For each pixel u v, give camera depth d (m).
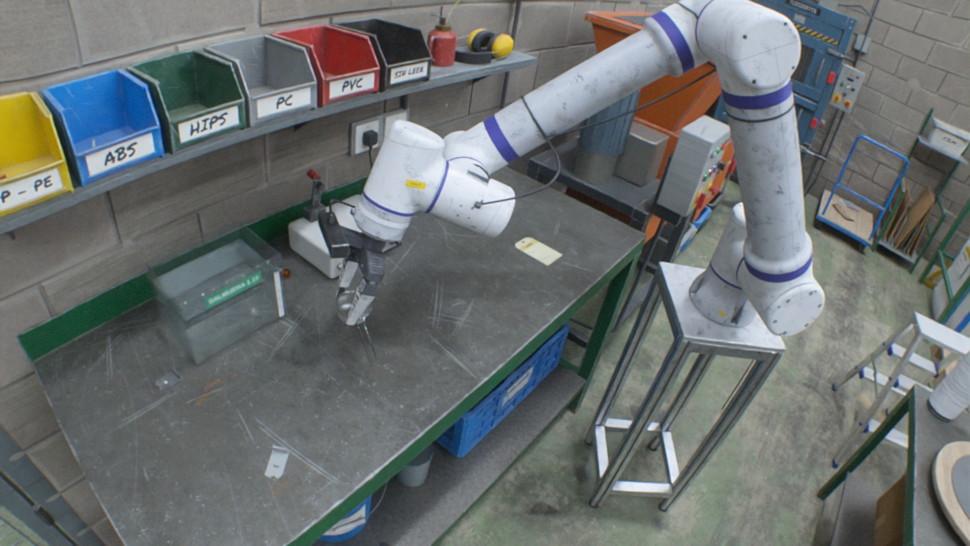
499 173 1.831
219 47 0.939
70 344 0.941
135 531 0.681
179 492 0.757
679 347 1.283
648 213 1.724
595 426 1.917
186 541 0.694
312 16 1.111
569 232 1.584
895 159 3.874
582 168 1.821
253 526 0.744
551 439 2.011
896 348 2.020
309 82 0.953
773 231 0.964
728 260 1.251
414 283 1.289
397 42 1.229
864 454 1.677
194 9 0.872
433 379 1.057
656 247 2.914
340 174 1.456
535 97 0.959
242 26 0.983
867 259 3.721
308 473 0.842
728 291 1.283
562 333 1.878
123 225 0.971
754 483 1.929
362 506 1.302
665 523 1.758
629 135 1.810
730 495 1.876
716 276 1.301
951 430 1.319
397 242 1.338
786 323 1.086
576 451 1.980
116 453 0.780
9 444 0.933
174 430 0.849
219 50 0.943
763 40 0.705
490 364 1.113
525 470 1.883
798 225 0.955
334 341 1.097
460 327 1.189
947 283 2.929
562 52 2.087
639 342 1.658
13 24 0.632
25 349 0.857
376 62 1.073
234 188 1.182
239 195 1.208
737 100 0.816
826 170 4.366
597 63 0.920
